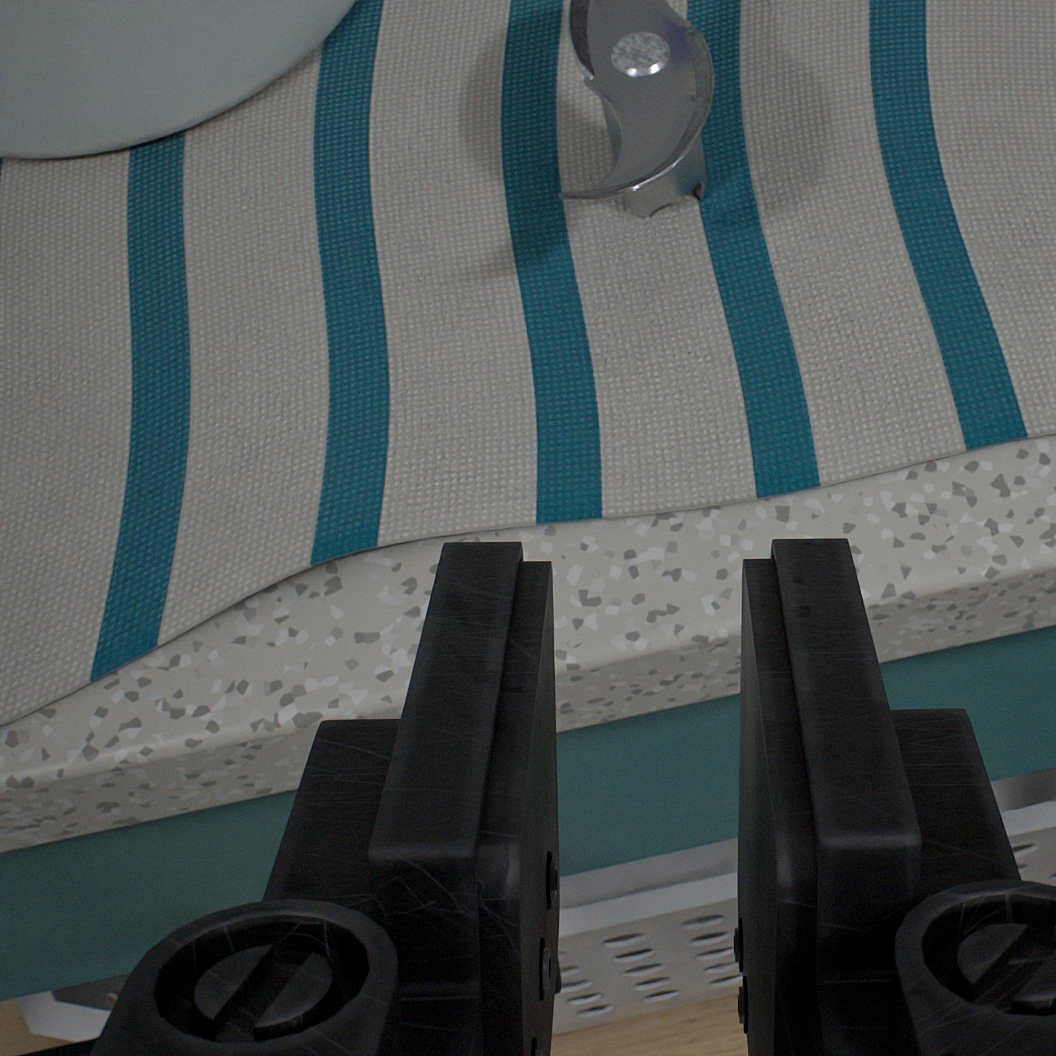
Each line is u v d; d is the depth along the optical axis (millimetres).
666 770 425
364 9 423
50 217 396
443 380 370
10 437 367
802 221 387
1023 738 456
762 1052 109
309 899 102
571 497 354
